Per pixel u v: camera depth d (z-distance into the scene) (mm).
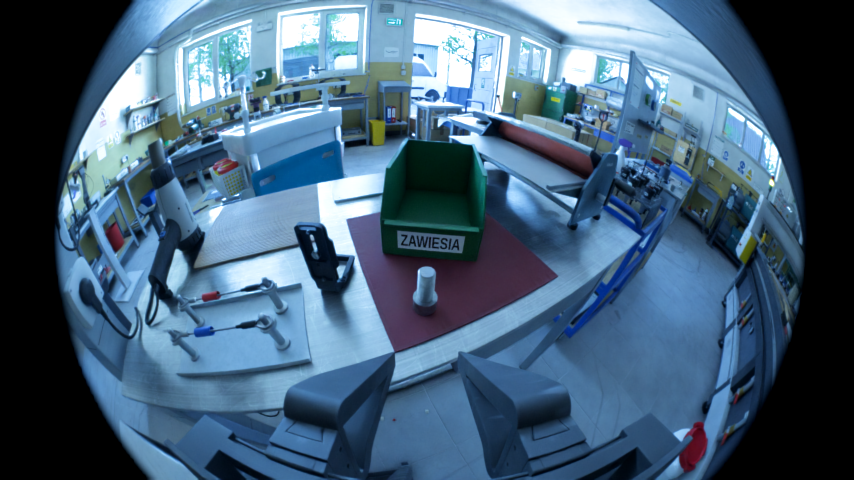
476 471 577
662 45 1793
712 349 705
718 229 1830
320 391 58
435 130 2635
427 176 528
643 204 597
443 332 262
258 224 408
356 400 64
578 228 477
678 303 1205
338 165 1268
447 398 870
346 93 3350
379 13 2903
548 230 461
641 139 1213
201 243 345
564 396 53
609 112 4147
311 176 1119
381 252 372
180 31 1115
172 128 2130
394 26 3182
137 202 1484
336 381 69
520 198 573
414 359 235
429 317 279
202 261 300
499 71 4799
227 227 391
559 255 395
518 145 638
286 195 513
